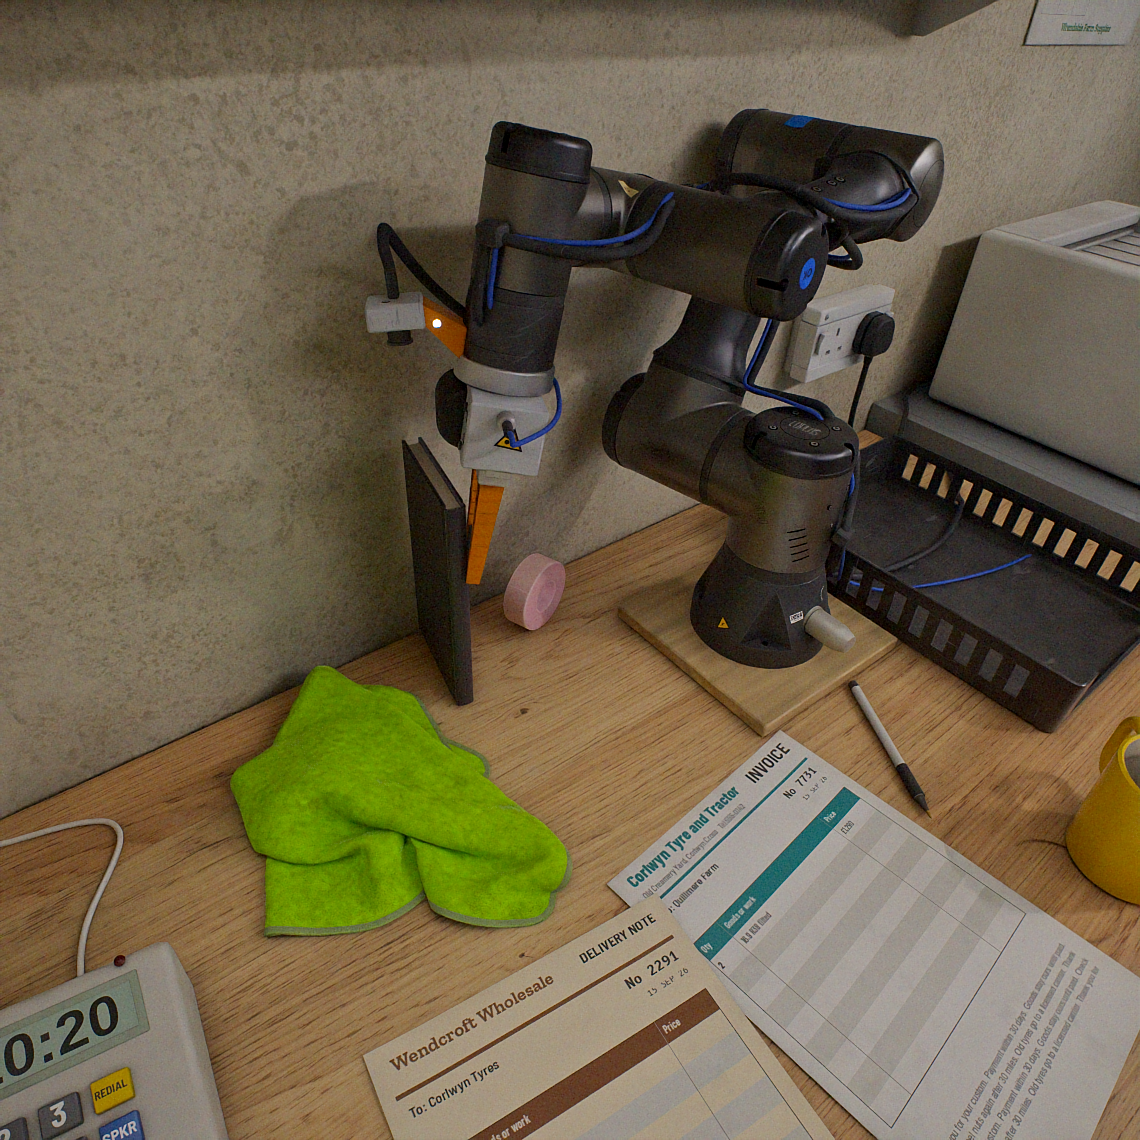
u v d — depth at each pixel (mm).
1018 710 695
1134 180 1325
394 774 594
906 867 577
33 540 507
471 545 576
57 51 394
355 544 674
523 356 508
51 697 568
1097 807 557
